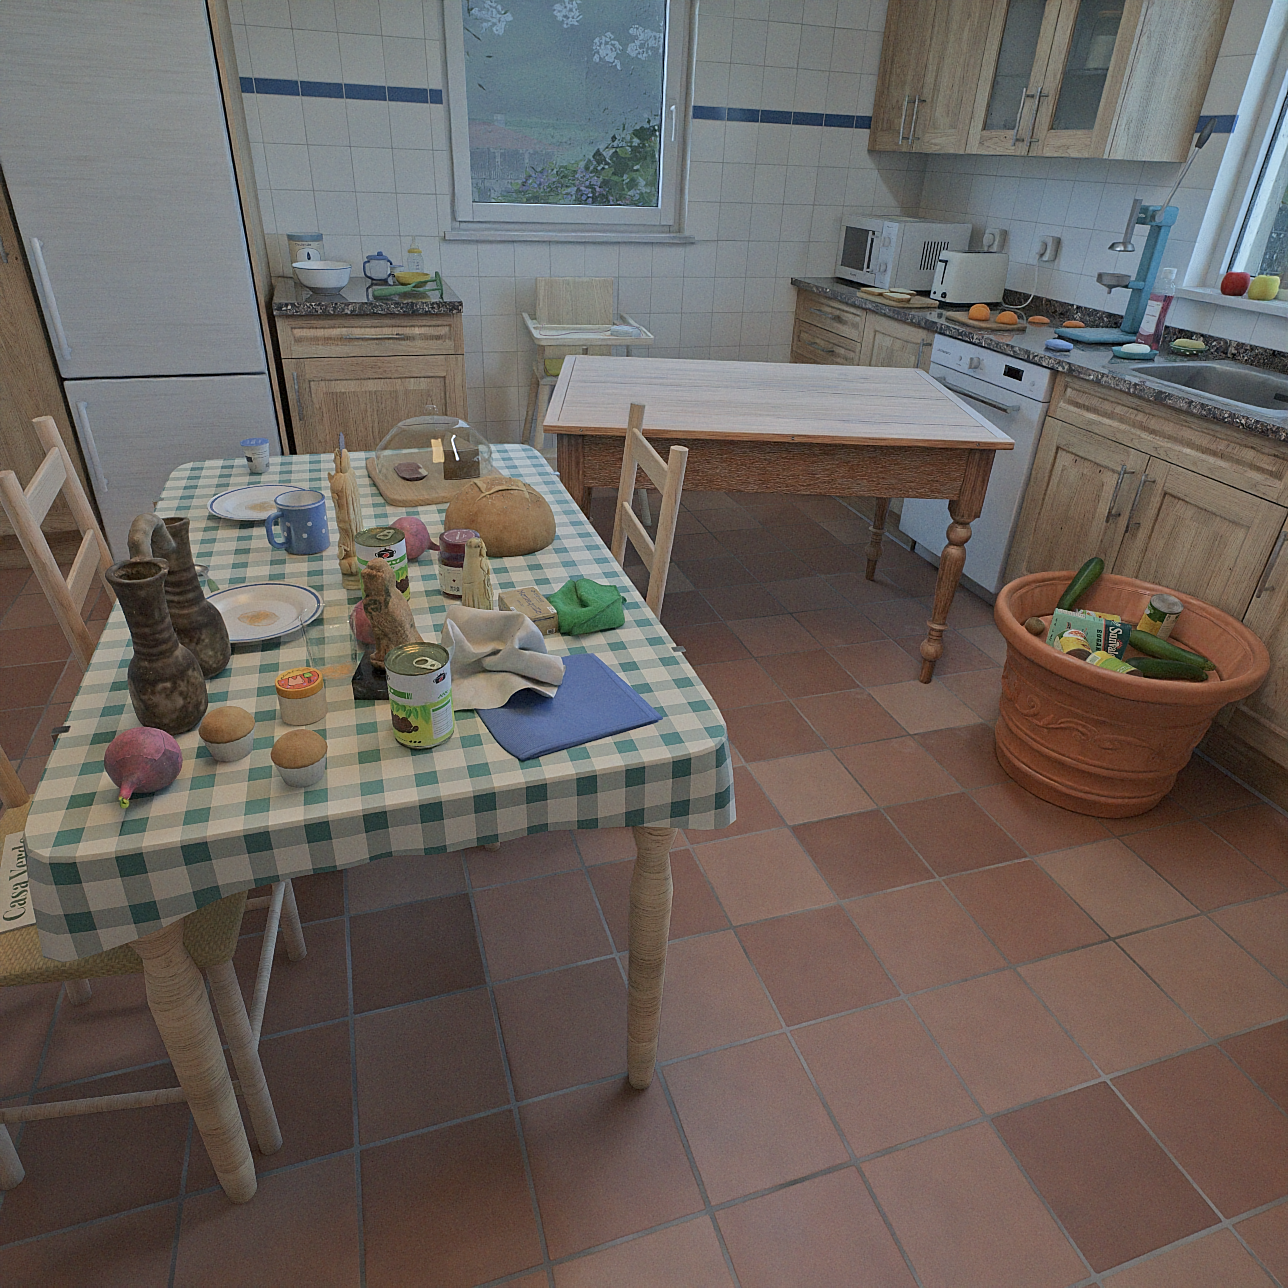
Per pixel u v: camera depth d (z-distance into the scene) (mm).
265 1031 1551
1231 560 2185
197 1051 1120
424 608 1368
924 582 3315
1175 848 2069
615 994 1649
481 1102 1453
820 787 2214
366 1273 1228
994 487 2932
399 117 3252
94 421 2833
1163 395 2257
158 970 1047
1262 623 2120
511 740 1067
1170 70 2615
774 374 2828
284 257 3351
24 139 2448
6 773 1340
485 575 1202
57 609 1496
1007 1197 1354
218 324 2812
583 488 2332
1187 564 2297
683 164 3710
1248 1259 1291
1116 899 1916
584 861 1951
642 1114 1446
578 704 1144
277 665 1205
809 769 2277
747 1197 1338
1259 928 1859
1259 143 2641
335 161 3255
